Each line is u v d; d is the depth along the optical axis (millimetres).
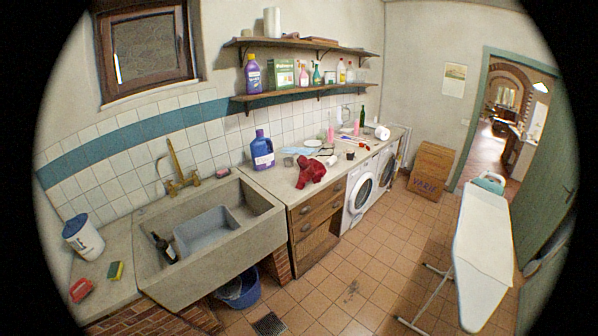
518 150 2355
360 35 1835
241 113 1259
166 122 912
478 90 1606
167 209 932
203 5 757
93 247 542
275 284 1420
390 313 1130
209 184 1161
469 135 1907
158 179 983
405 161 2812
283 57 1311
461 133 1995
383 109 2751
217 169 1280
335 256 1659
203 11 778
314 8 1285
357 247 1737
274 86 1208
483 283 484
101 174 694
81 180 599
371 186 1867
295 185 1132
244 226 842
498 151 3803
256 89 1117
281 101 1465
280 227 994
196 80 1026
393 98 2552
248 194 1224
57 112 396
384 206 2239
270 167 1326
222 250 752
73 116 483
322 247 1666
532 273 953
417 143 2548
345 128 2100
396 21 1962
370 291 1320
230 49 1012
